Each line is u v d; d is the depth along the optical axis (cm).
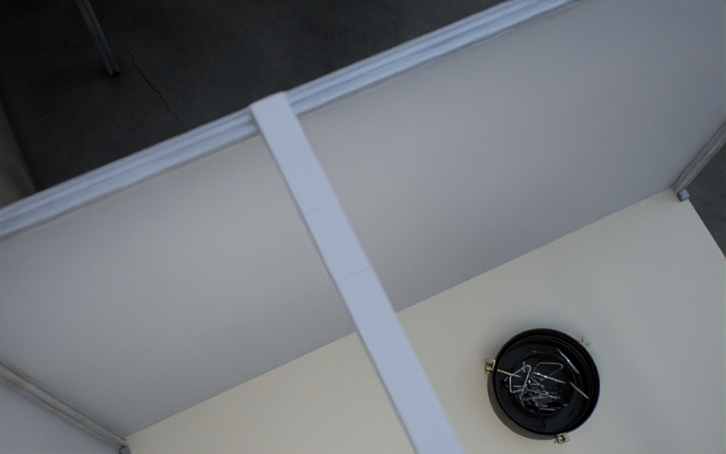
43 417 137.3
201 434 188.7
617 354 195.6
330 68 298.2
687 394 193.0
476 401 191.8
